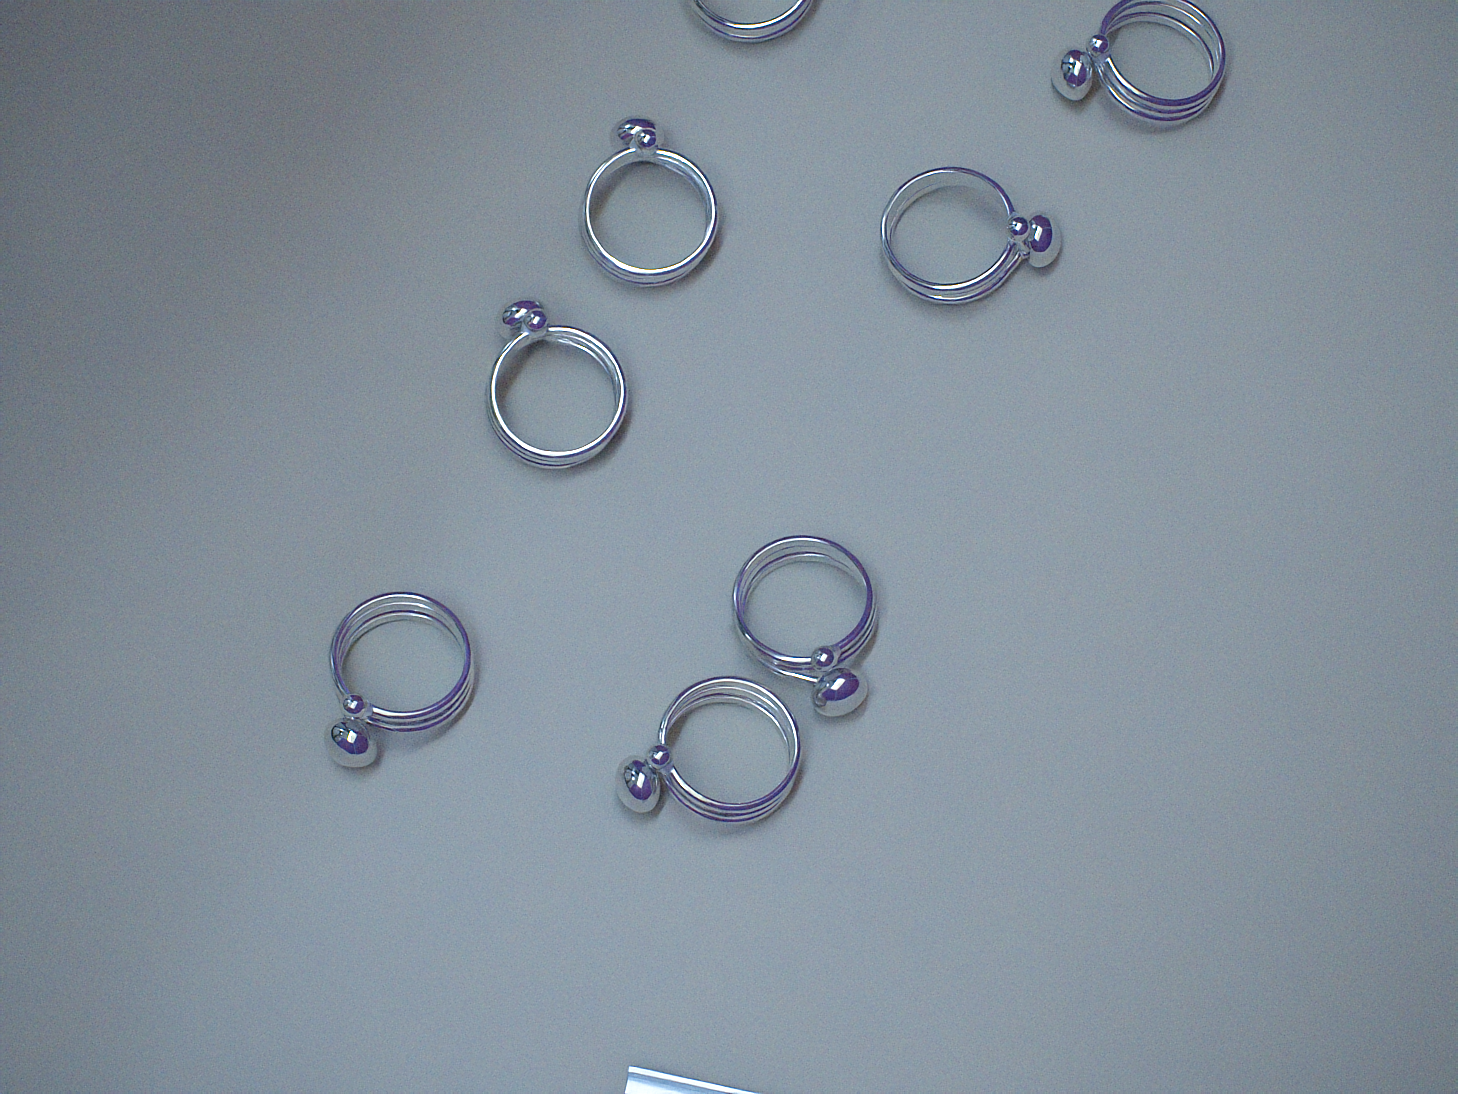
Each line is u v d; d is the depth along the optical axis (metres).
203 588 0.496
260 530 0.499
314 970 0.477
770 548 0.492
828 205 0.517
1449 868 0.484
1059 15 0.529
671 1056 0.474
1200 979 0.479
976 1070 0.474
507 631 0.494
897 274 0.507
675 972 0.478
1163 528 0.501
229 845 0.483
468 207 0.516
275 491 0.501
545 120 0.521
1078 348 0.510
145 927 0.479
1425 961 0.480
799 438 0.505
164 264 0.513
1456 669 0.494
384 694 0.491
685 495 0.502
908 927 0.481
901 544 0.500
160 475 0.501
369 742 0.481
